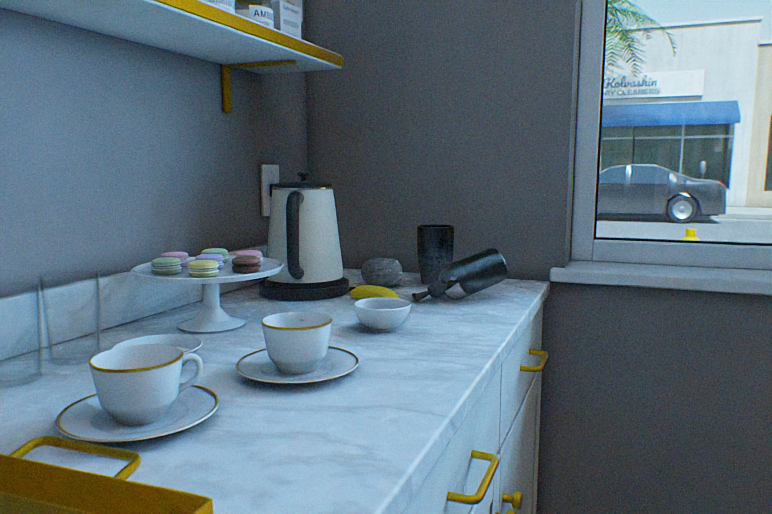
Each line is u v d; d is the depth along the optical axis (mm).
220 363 797
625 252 1445
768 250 1337
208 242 1225
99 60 953
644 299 1326
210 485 489
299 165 1543
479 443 824
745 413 1284
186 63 1137
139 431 578
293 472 510
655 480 1369
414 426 601
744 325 1263
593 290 1363
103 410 626
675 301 1304
